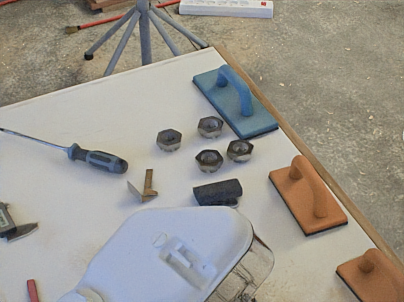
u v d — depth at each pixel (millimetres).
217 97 1688
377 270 1365
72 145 1575
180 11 3306
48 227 1470
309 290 1360
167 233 1204
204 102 1704
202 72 1774
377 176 2652
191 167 1571
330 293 1355
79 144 1623
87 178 1556
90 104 1707
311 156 1584
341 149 2744
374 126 2821
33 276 1393
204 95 1714
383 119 2845
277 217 1477
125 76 1769
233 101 1679
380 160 2703
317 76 3018
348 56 3100
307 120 2849
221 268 1177
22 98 2966
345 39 3176
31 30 3264
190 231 1191
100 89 1741
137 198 1511
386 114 2863
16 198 1523
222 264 1174
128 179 1552
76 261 1414
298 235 1446
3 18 3331
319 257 1409
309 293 1356
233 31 3225
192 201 1509
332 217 1452
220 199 1493
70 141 1629
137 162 1584
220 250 1164
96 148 1613
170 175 1557
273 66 3065
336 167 2685
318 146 2756
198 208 1206
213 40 3186
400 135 2786
